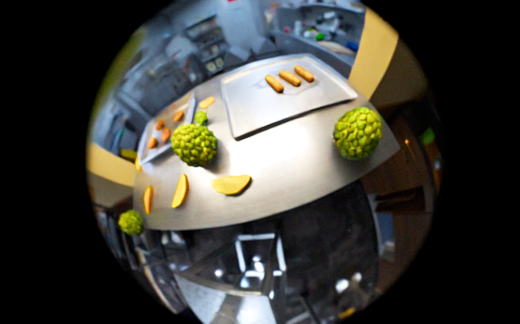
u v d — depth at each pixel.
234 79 0.372
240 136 0.251
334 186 0.189
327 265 0.727
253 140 0.253
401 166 0.405
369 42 0.115
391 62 0.099
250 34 1.781
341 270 0.652
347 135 0.155
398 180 0.439
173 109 0.366
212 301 0.156
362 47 0.152
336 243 0.811
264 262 0.857
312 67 0.340
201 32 1.182
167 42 1.057
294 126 0.251
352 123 0.145
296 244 0.892
